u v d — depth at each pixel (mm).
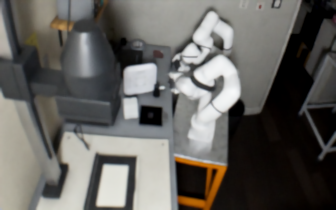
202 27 1257
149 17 1636
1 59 412
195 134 1130
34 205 589
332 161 1921
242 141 1996
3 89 431
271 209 1449
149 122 1078
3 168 477
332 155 1987
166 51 1668
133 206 687
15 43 430
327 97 2619
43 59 739
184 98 1383
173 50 1794
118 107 1075
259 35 1935
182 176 1558
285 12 1907
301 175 1752
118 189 726
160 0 1606
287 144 2049
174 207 754
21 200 546
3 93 435
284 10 1896
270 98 2621
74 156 782
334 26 2852
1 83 424
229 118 1887
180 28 1731
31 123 507
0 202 449
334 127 2344
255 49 1986
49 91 476
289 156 1923
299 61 3501
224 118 1317
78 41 437
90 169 762
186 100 1373
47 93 477
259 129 2167
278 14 1897
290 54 3633
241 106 2051
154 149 942
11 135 526
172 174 878
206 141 1135
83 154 804
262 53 2025
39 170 677
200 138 1133
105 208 649
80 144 837
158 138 1023
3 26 391
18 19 569
